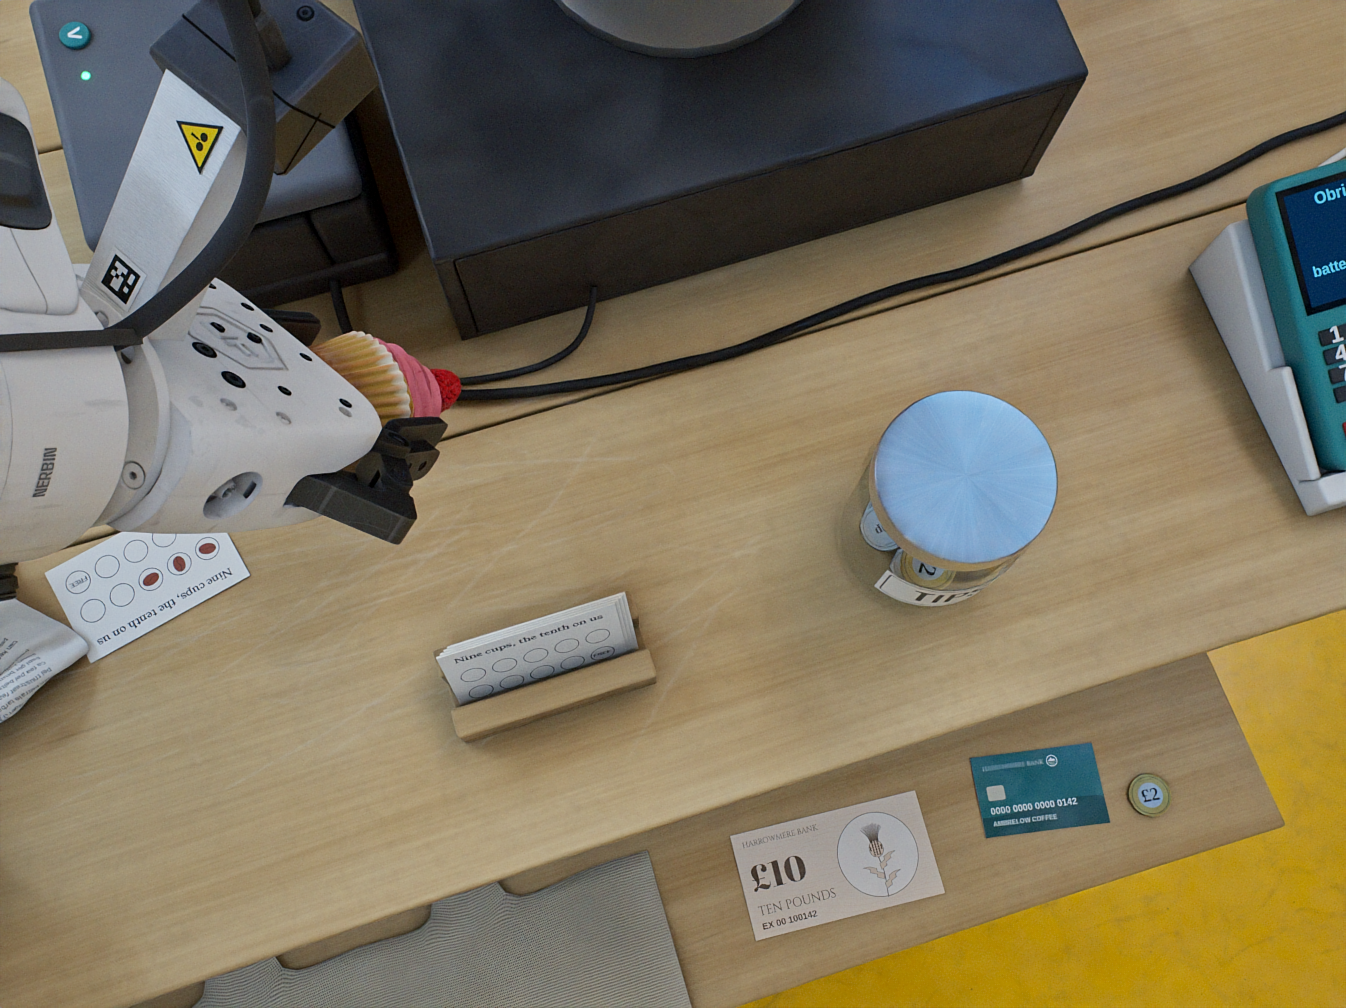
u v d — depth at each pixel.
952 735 0.874
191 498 0.384
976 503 0.535
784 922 0.839
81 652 0.624
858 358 0.676
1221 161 0.709
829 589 0.642
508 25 0.614
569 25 0.615
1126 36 0.730
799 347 0.678
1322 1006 1.436
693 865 0.850
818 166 0.609
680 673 0.629
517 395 0.662
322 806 0.611
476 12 0.616
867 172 0.631
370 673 0.629
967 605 0.640
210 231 0.363
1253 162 0.709
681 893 0.845
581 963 0.826
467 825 0.609
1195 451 0.663
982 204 0.701
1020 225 0.698
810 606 0.639
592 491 0.655
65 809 0.610
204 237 0.363
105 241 0.366
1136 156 0.710
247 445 0.389
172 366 0.386
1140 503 0.655
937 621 0.638
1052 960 1.445
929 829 0.857
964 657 0.633
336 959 0.830
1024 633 0.636
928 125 0.608
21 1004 0.587
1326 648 1.544
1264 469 0.661
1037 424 0.667
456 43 0.611
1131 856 0.854
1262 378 0.653
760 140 0.598
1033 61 0.611
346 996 0.823
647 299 0.685
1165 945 1.450
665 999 0.814
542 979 0.822
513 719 0.597
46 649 0.623
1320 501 0.638
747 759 0.618
